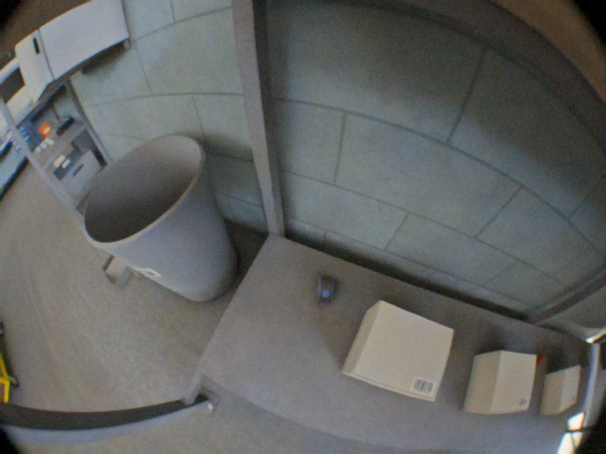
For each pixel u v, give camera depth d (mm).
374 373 363
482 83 197
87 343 579
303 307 564
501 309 590
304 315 552
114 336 626
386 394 419
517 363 303
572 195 185
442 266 575
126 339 629
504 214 338
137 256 375
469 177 333
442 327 404
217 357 481
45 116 2064
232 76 377
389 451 421
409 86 269
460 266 535
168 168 599
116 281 722
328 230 689
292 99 381
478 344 457
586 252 204
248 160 579
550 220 260
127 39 321
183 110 507
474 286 572
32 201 1166
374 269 760
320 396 429
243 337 516
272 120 393
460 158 316
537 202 263
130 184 541
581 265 233
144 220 634
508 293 505
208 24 281
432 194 411
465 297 644
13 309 511
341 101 346
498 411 241
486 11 86
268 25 265
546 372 305
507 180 284
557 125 143
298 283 604
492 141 255
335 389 438
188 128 562
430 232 497
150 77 433
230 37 300
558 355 318
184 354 629
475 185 337
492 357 358
